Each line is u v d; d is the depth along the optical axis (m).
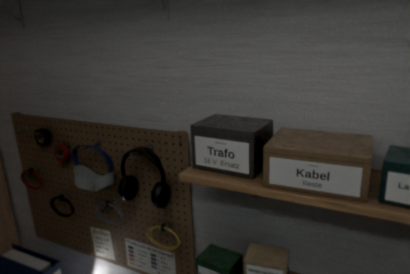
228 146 0.767
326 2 0.745
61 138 1.245
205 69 0.923
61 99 1.218
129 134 1.087
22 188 1.487
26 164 1.390
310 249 0.925
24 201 1.508
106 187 1.205
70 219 1.355
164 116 1.029
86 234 1.333
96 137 1.160
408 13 0.682
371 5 0.708
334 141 0.711
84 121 1.168
